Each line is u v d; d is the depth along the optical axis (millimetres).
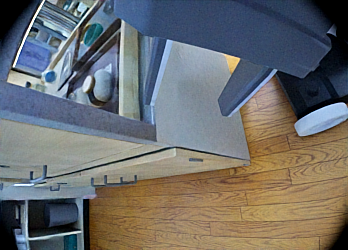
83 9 2929
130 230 1249
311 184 649
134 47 342
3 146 223
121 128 230
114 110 294
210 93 546
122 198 1368
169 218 1054
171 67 385
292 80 598
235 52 77
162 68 97
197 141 393
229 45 74
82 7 2886
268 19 63
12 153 267
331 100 516
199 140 402
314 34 68
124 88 292
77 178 610
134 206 1266
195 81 474
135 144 282
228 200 854
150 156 356
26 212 1197
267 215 731
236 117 730
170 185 1095
